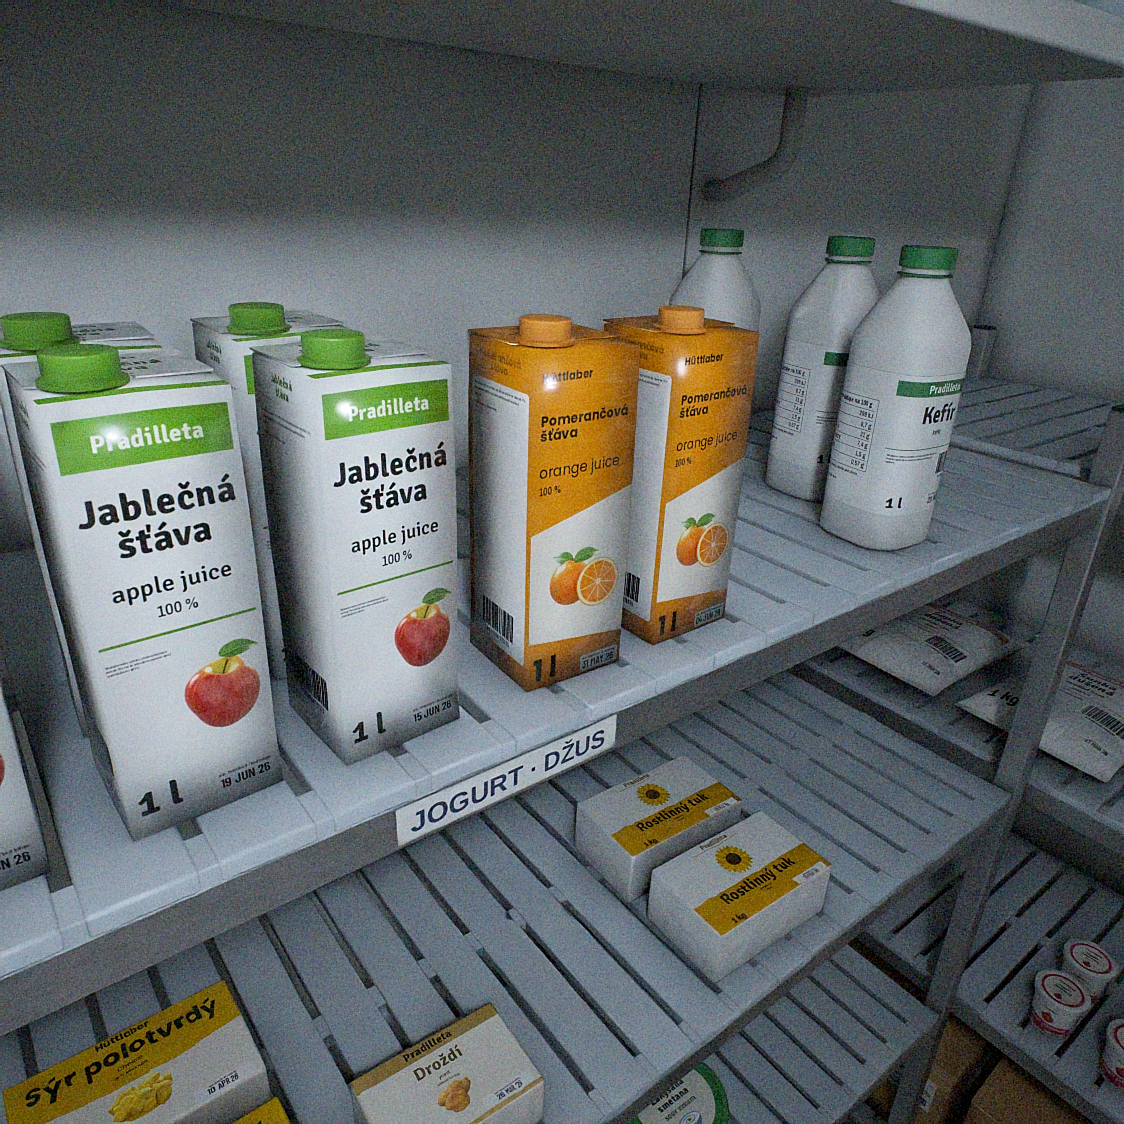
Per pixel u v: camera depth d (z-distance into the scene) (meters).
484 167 0.803
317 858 0.405
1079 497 0.873
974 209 1.347
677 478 0.511
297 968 0.802
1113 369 1.330
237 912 0.387
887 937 1.382
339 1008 0.765
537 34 0.618
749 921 0.797
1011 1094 1.350
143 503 0.328
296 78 0.676
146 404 0.316
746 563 0.685
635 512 0.538
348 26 0.617
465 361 0.864
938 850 0.980
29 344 0.372
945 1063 1.394
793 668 1.407
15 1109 0.609
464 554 0.681
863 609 0.661
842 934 0.878
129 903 0.346
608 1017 0.770
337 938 1.040
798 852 0.878
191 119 0.641
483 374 0.462
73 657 0.386
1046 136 1.331
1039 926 1.414
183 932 0.372
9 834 0.341
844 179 1.128
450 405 0.396
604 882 0.926
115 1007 0.757
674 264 0.994
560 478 0.453
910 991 1.519
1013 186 1.386
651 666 0.531
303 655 0.440
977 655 1.321
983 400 1.286
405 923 0.855
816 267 1.156
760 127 1.002
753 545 0.721
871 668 1.364
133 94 0.613
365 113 0.718
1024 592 1.522
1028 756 1.058
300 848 0.392
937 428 0.683
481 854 0.947
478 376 0.467
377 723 0.433
